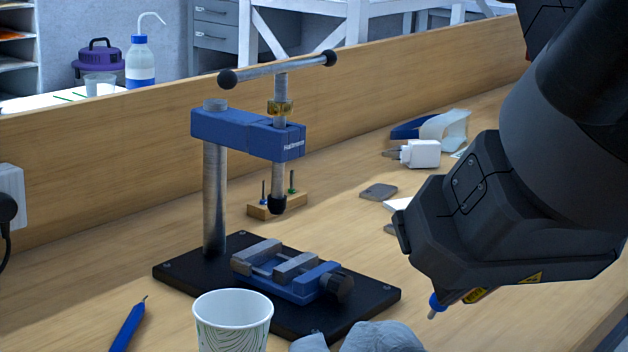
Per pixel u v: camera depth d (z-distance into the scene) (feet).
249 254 3.407
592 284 3.592
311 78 5.149
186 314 3.235
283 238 3.981
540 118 1.078
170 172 4.369
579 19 0.894
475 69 6.916
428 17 14.146
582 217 1.097
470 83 6.905
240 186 4.675
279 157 3.163
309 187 4.692
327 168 5.030
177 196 4.455
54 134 3.730
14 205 3.384
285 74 3.144
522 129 1.114
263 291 3.316
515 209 1.165
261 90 4.796
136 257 3.727
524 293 3.491
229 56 20.000
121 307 3.275
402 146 5.037
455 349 3.039
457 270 1.260
